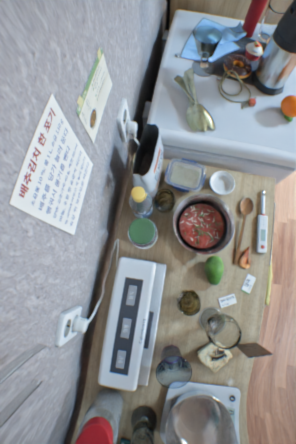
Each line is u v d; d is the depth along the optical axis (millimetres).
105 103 499
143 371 638
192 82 758
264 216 753
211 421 602
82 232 513
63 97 327
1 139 219
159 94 795
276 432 1282
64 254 437
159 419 621
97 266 693
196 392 586
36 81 252
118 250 737
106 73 470
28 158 274
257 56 803
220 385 645
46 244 361
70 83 337
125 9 478
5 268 261
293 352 1371
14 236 274
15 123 236
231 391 624
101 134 522
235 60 793
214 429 594
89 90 409
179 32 870
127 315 626
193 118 748
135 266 657
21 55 213
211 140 756
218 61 830
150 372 657
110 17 409
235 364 661
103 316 695
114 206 769
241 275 725
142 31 681
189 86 803
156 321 673
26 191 283
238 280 721
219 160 841
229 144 754
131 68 662
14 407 221
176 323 692
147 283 647
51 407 465
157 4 795
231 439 553
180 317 696
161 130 763
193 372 657
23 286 308
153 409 627
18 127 243
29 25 217
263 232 740
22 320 309
